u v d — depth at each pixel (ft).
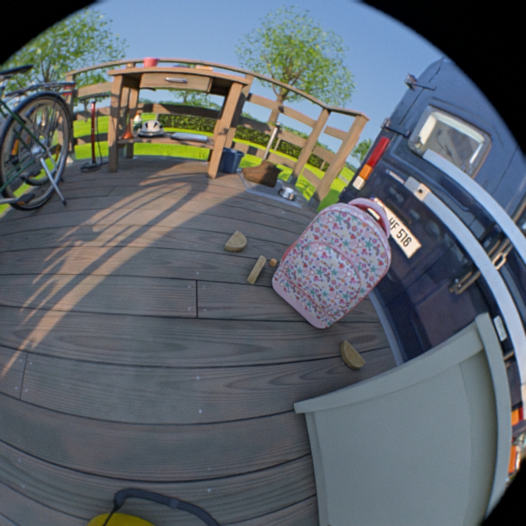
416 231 2.107
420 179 1.697
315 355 1.989
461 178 0.731
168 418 1.293
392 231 2.632
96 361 1.349
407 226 2.283
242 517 0.916
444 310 1.676
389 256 1.230
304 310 2.188
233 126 3.826
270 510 0.983
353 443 0.897
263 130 4.091
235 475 1.154
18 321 1.174
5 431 0.589
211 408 1.432
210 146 3.237
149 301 1.804
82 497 0.650
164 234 2.391
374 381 0.851
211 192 3.477
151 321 1.698
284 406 1.588
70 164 3.338
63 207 2.233
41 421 0.861
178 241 2.380
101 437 1.029
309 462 1.307
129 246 2.129
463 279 1.188
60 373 1.159
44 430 0.834
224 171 4.390
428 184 1.567
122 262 1.963
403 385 0.657
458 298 1.408
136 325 1.632
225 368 1.659
